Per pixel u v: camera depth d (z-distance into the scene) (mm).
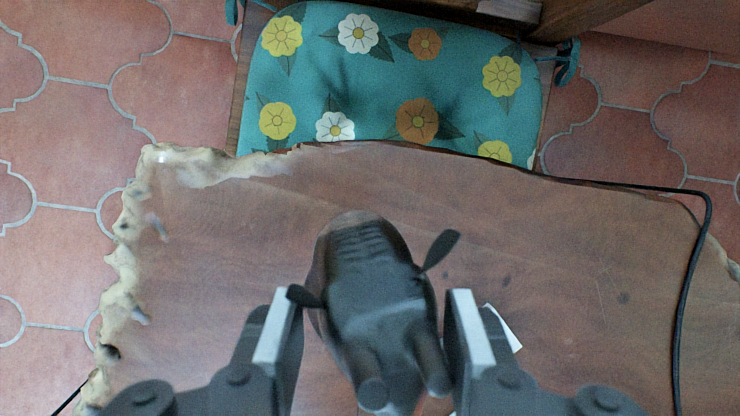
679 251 500
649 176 1305
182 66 1181
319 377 483
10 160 1171
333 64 693
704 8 957
